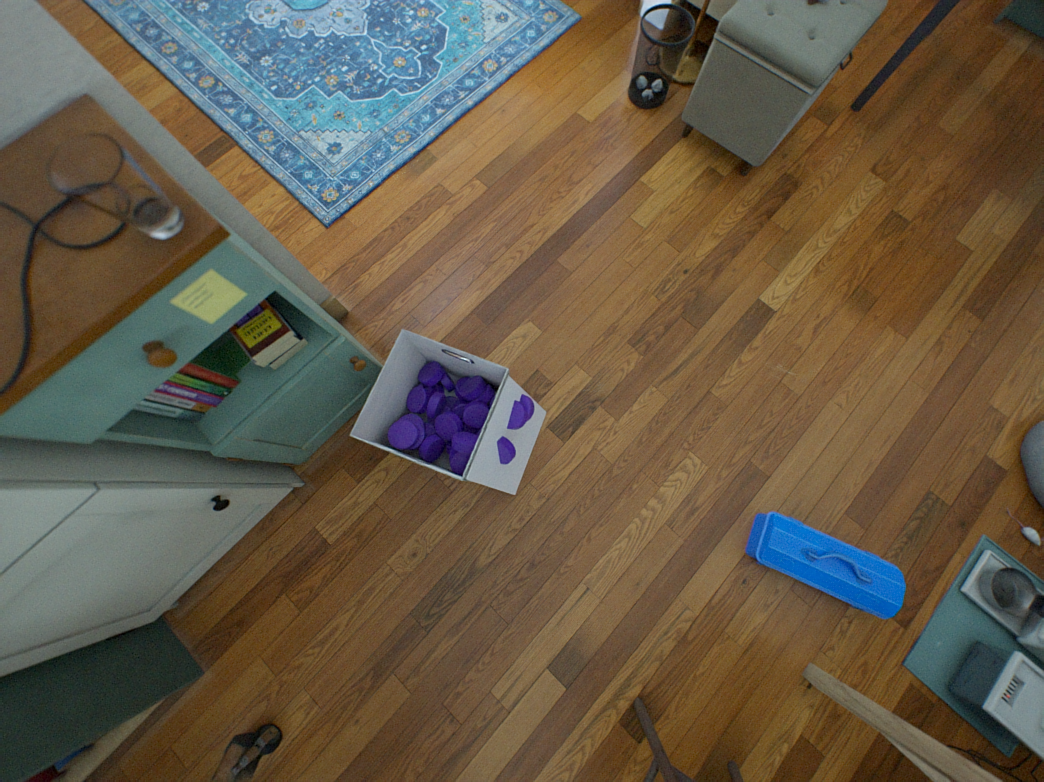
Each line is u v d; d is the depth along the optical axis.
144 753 1.058
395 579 1.161
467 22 1.661
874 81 1.462
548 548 1.183
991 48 1.647
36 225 0.510
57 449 0.619
